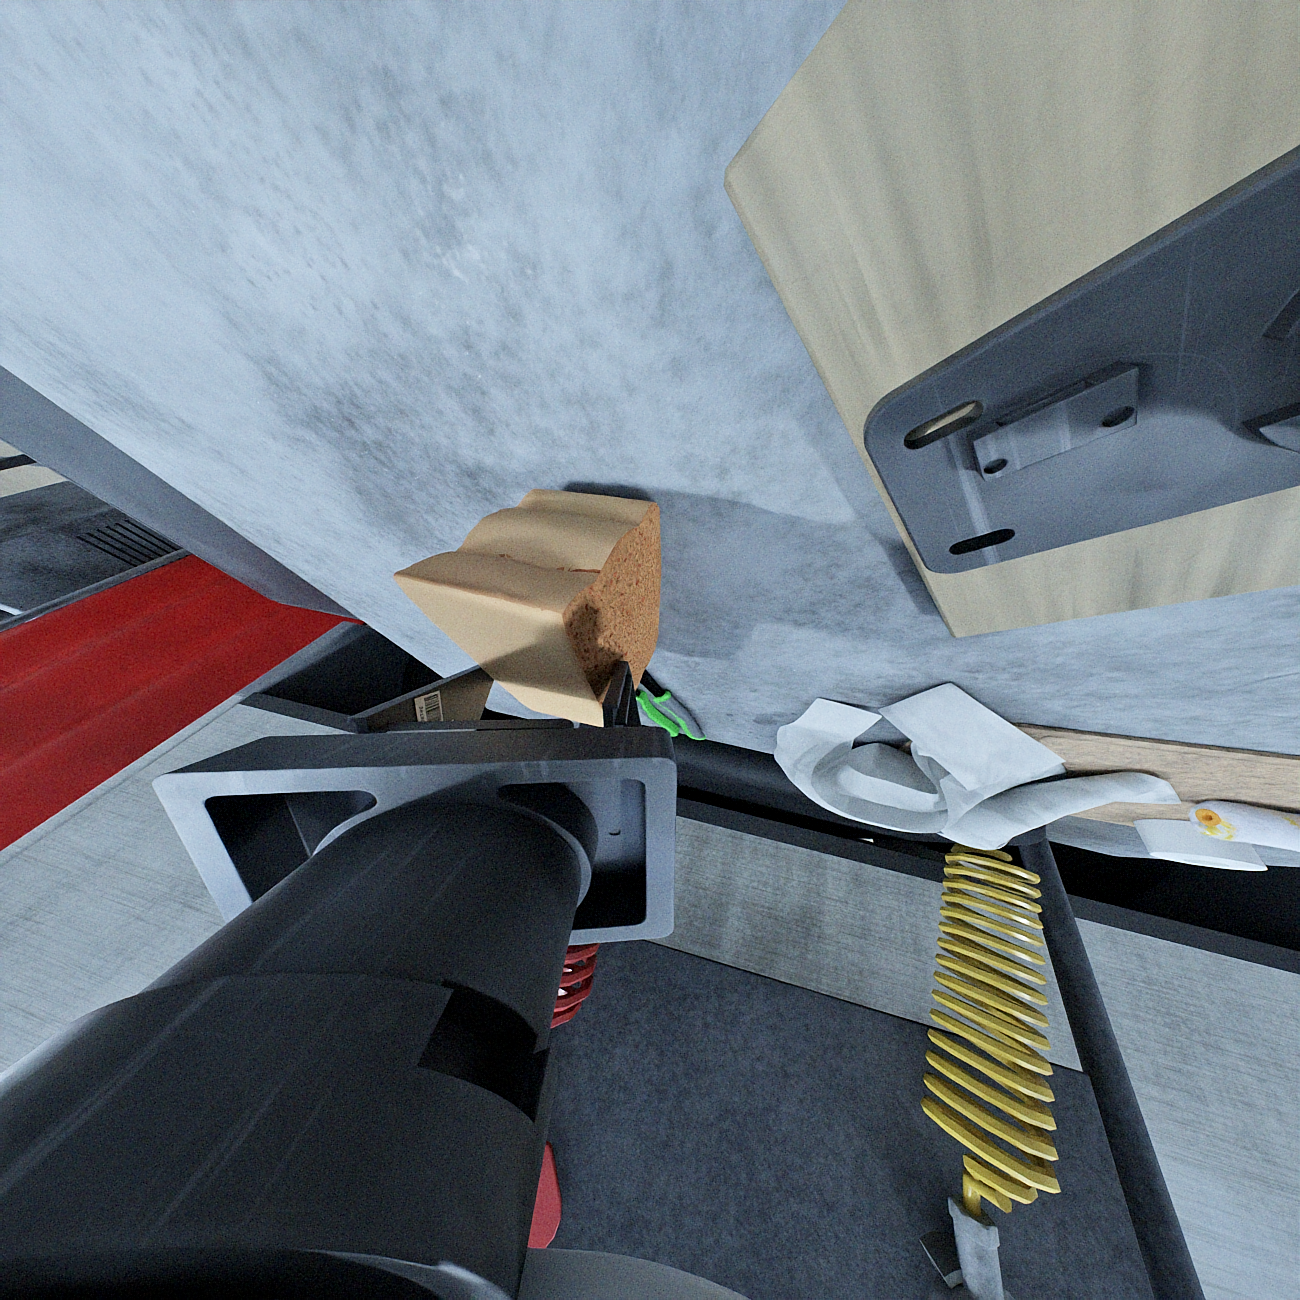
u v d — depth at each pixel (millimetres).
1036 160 57
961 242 66
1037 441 78
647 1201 297
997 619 147
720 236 82
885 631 194
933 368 80
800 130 60
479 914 52
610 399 120
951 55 52
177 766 644
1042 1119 282
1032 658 186
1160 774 260
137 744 901
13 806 785
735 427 118
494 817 71
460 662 435
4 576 1295
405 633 386
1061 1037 458
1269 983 504
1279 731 192
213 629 1208
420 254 97
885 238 68
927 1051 337
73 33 78
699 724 433
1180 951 524
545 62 68
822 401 106
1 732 921
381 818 69
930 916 540
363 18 68
